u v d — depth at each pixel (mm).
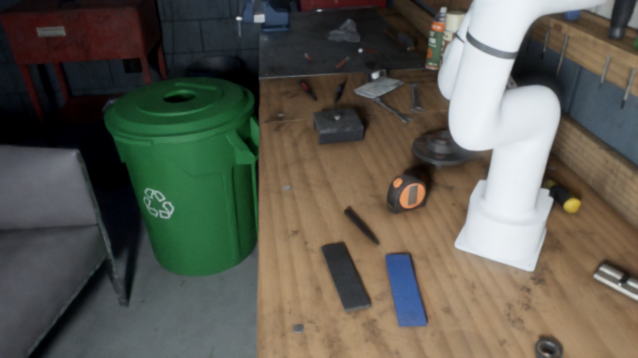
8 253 1495
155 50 3383
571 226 873
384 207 942
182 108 1785
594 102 989
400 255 811
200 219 1911
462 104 648
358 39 1907
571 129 1028
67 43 2758
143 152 1728
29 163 1567
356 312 714
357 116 1212
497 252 793
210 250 2008
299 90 1493
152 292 2019
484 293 739
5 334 1319
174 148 1705
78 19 2696
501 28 559
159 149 1706
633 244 826
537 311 705
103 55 2812
